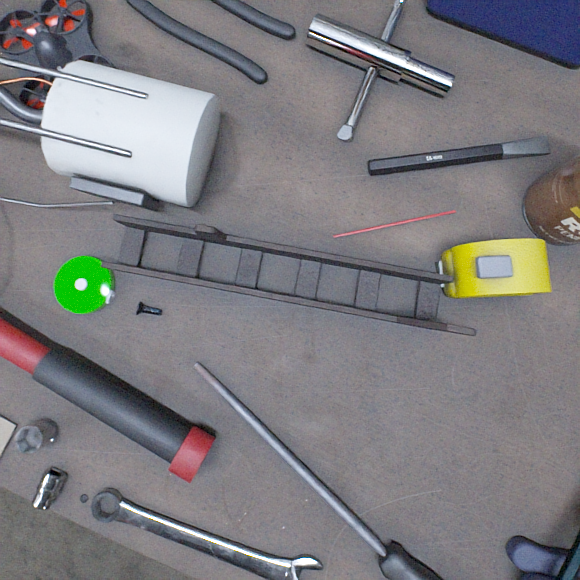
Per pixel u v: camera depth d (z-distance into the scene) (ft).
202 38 1.510
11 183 1.475
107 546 4.152
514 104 1.501
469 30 1.543
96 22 1.560
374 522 1.311
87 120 1.173
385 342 1.388
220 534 1.309
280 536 1.307
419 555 1.296
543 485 1.321
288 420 1.356
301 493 1.324
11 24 1.559
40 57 1.456
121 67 1.533
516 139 1.483
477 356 1.379
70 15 1.516
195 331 1.398
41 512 4.201
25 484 1.335
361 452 1.340
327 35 1.447
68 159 1.220
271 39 1.544
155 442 1.245
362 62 1.462
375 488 1.325
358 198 1.457
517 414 1.352
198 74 1.527
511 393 1.361
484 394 1.362
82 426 1.358
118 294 1.417
